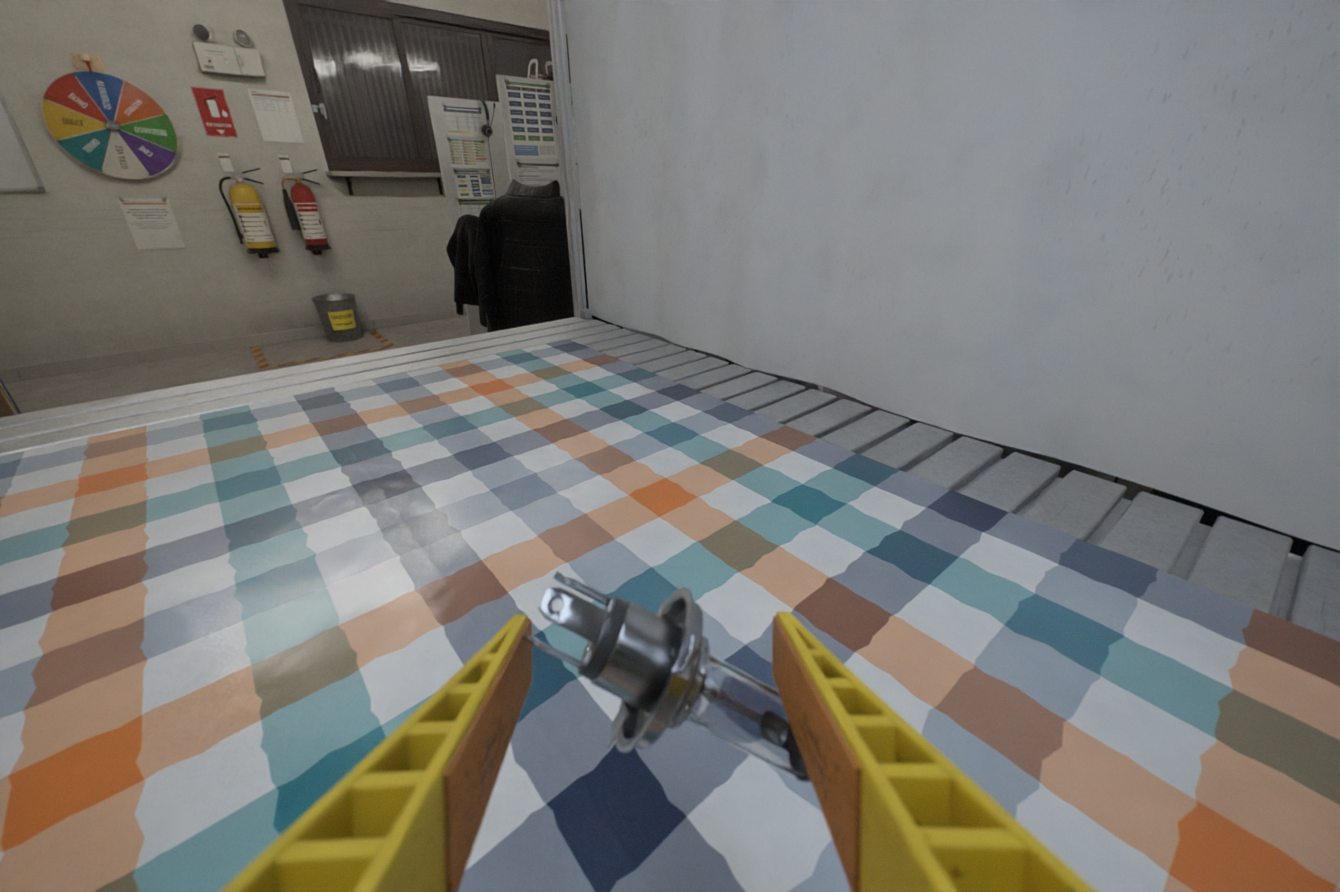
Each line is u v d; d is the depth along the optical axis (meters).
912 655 0.315
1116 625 0.338
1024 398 0.532
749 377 0.750
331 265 3.929
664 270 0.886
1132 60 0.419
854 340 0.656
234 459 0.545
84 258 3.204
